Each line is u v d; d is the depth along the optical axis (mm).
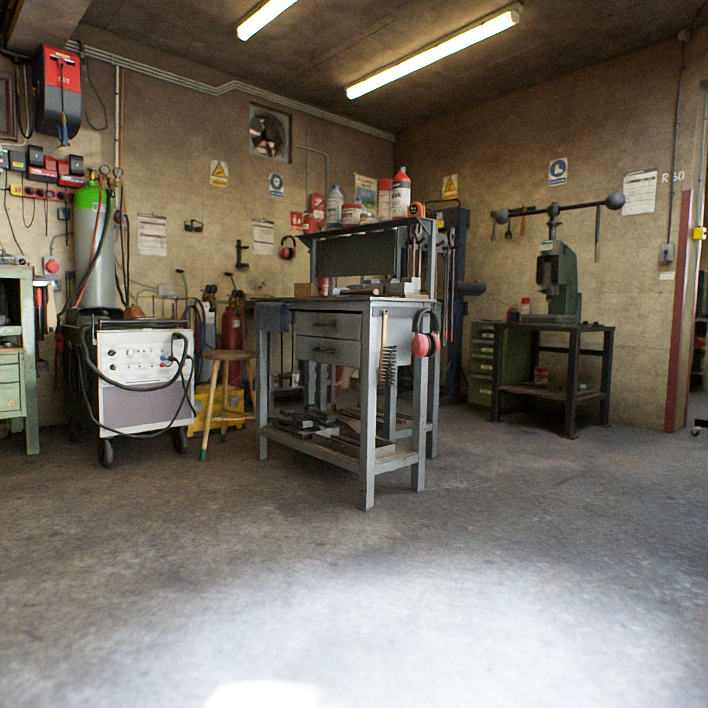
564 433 3216
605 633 1268
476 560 1624
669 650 1208
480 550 1691
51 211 3186
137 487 2211
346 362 2055
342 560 1608
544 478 2426
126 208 3483
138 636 1224
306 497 2131
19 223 3079
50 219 3186
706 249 5833
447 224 4156
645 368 3475
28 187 3056
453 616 1326
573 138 3775
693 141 3202
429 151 4817
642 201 3435
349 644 1209
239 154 4016
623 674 1126
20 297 2564
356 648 1195
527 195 4077
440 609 1356
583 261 3762
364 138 4879
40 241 3160
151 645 1193
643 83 3402
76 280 3156
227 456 2685
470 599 1405
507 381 3839
